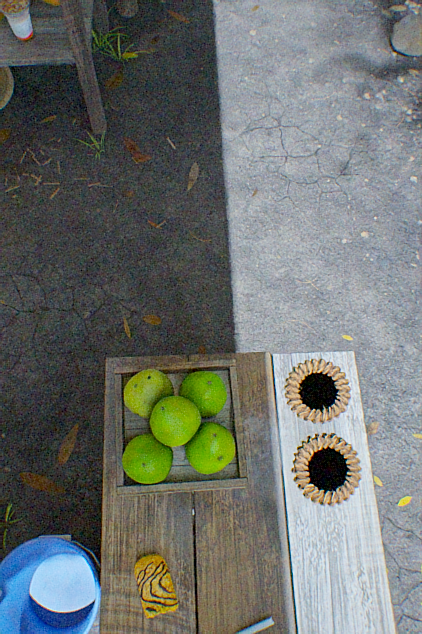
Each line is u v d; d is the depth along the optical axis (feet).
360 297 5.838
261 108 6.771
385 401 5.430
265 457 2.871
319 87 6.883
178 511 2.777
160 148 6.566
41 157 6.534
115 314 5.793
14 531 5.024
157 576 2.592
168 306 5.821
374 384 5.493
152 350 5.644
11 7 5.399
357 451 2.877
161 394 2.742
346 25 7.261
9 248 6.092
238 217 6.209
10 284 5.931
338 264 5.983
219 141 6.595
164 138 6.619
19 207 6.284
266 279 5.925
